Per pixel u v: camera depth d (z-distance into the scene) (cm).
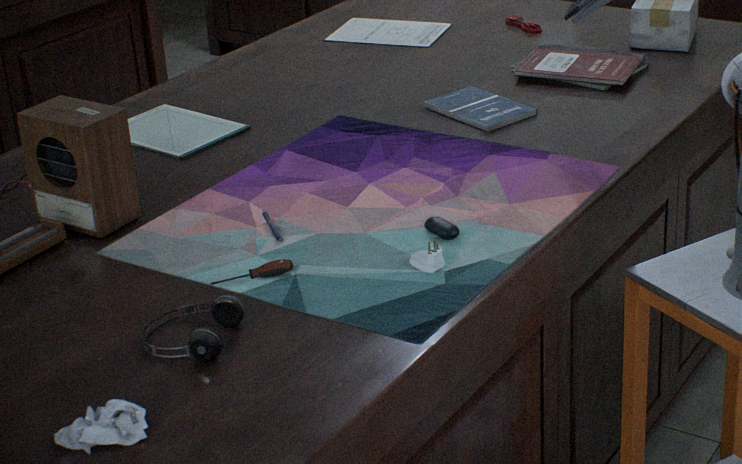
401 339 200.1
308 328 204.3
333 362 194.7
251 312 209.7
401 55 329.6
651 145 268.7
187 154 271.5
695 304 232.3
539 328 240.8
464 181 254.9
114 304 213.8
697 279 240.9
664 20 321.8
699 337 332.0
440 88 305.6
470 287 214.7
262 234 236.0
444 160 265.0
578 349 258.7
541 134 276.5
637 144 269.5
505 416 233.2
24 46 407.6
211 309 204.8
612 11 359.0
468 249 227.3
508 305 220.8
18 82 408.2
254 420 181.3
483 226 235.9
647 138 272.4
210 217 243.6
